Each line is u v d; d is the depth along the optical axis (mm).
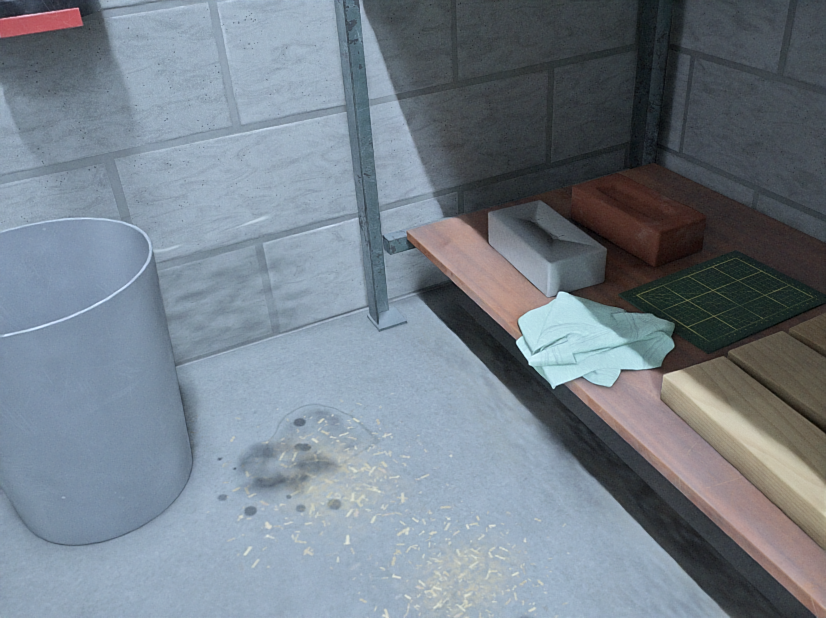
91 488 979
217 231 1288
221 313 1362
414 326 1434
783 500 766
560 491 1065
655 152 1540
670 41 1471
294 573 976
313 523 1044
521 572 955
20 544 1045
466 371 1308
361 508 1061
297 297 1418
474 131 1418
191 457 1150
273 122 1244
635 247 1217
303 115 1261
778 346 942
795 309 1068
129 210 1208
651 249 1185
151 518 1063
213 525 1052
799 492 744
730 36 1339
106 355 900
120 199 1194
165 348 1013
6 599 970
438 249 1289
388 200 1406
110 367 911
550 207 1262
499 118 1429
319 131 1285
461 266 1235
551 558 970
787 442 802
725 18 1338
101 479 978
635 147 1558
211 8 1123
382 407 1242
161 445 1033
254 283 1366
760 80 1308
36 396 876
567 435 1159
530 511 1038
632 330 1023
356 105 1250
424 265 1512
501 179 1499
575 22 1404
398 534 1017
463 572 961
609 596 919
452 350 1362
